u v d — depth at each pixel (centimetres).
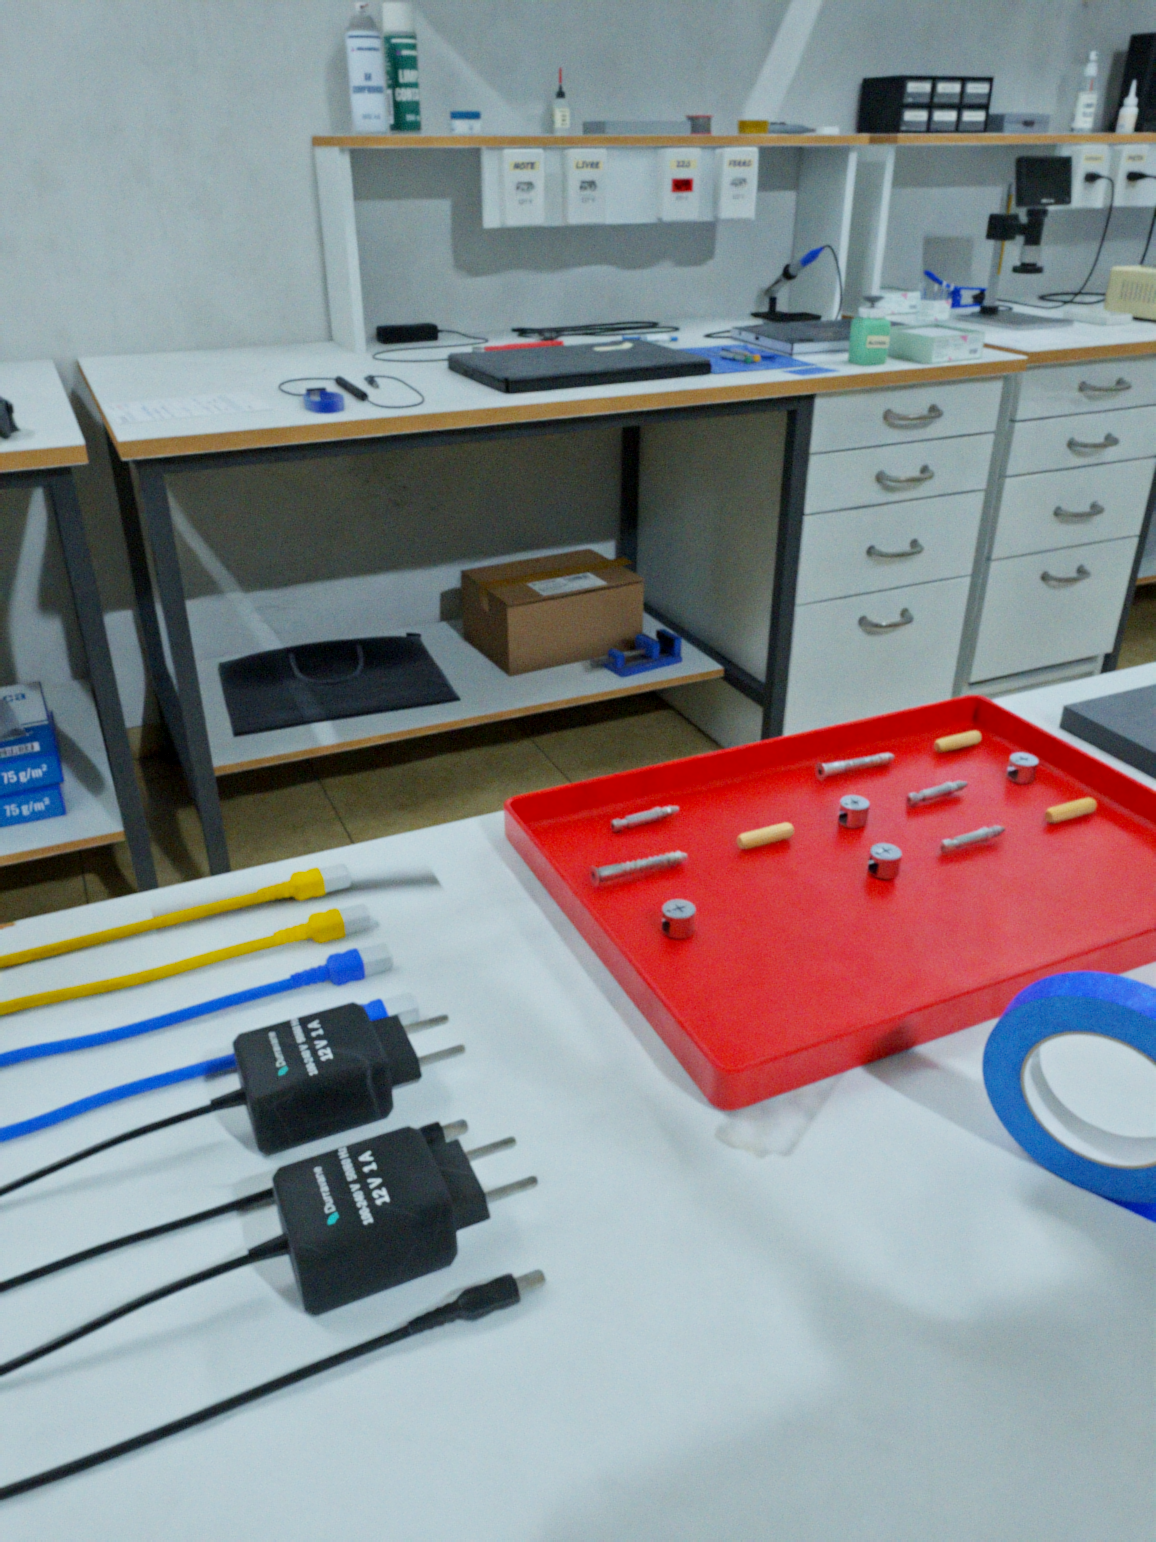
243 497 226.4
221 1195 39.9
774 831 58.6
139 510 219.5
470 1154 39.3
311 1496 31.1
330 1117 41.4
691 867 57.2
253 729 205.1
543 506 253.8
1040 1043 38.8
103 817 179.8
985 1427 32.7
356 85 191.1
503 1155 41.4
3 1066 45.3
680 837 59.6
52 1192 40.0
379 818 218.5
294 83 200.0
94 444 211.4
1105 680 77.5
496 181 202.7
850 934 52.3
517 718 256.1
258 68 196.9
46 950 51.2
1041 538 233.9
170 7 188.3
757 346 212.5
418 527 244.0
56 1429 32.7
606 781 61.3
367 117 192.9
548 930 53.2
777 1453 32.0
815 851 58.4
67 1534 30.2
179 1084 44.5
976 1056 45.8
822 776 64.4
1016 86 257.5
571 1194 39.9
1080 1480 31.4
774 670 214.1
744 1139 42.0
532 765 236.9
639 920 53.3
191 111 195.6
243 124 199.5
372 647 231.9
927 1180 40.4
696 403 180.1
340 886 55.8
